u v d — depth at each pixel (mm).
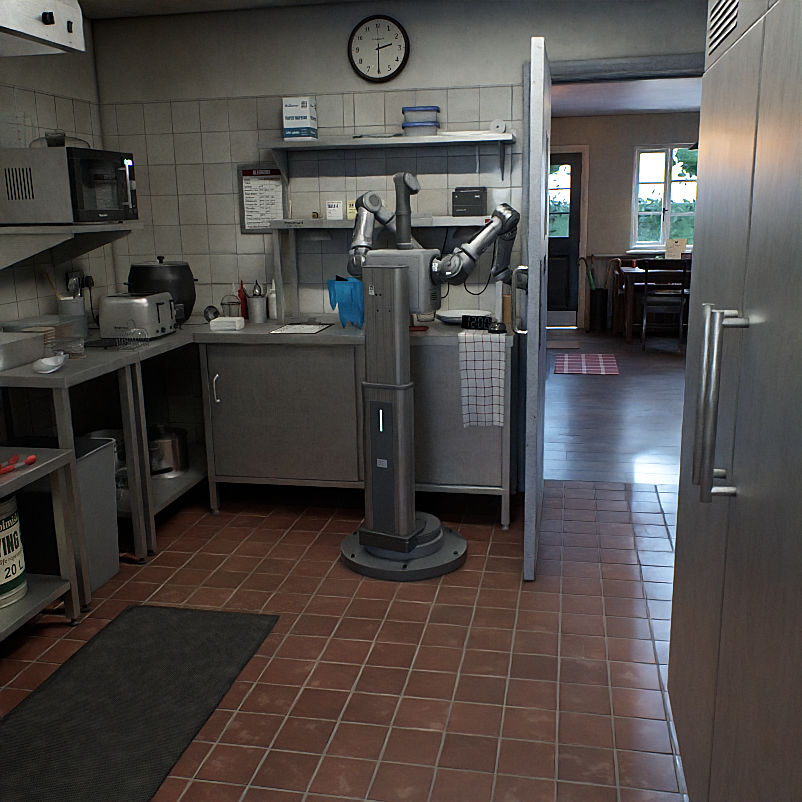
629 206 9645
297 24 4086
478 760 2270
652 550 3616
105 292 4475
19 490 3183
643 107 8781
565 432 5493
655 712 2469
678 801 2101
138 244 4500
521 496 4316
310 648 2866
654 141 9439
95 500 3284
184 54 4224
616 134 9499
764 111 1347
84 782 2204
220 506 4254
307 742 2361
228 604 3195
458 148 4072
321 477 3985
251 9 4112
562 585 3300
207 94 4247
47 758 2304
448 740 2357
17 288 3761
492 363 3668
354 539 3672
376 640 2909
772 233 1272
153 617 3091
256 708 2527
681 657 2110
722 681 1571
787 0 1218
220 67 4204
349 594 3260
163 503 3735
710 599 1720
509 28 3907
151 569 3523
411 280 3291
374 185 4189
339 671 2721
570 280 9959
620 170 9577
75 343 3328
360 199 3542
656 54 3813
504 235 3380
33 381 2947
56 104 4009
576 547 3662
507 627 2980
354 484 3954
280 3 4015
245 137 4259
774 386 1235
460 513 4089
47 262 3972
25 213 3471
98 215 3565
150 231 4471
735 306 1540
